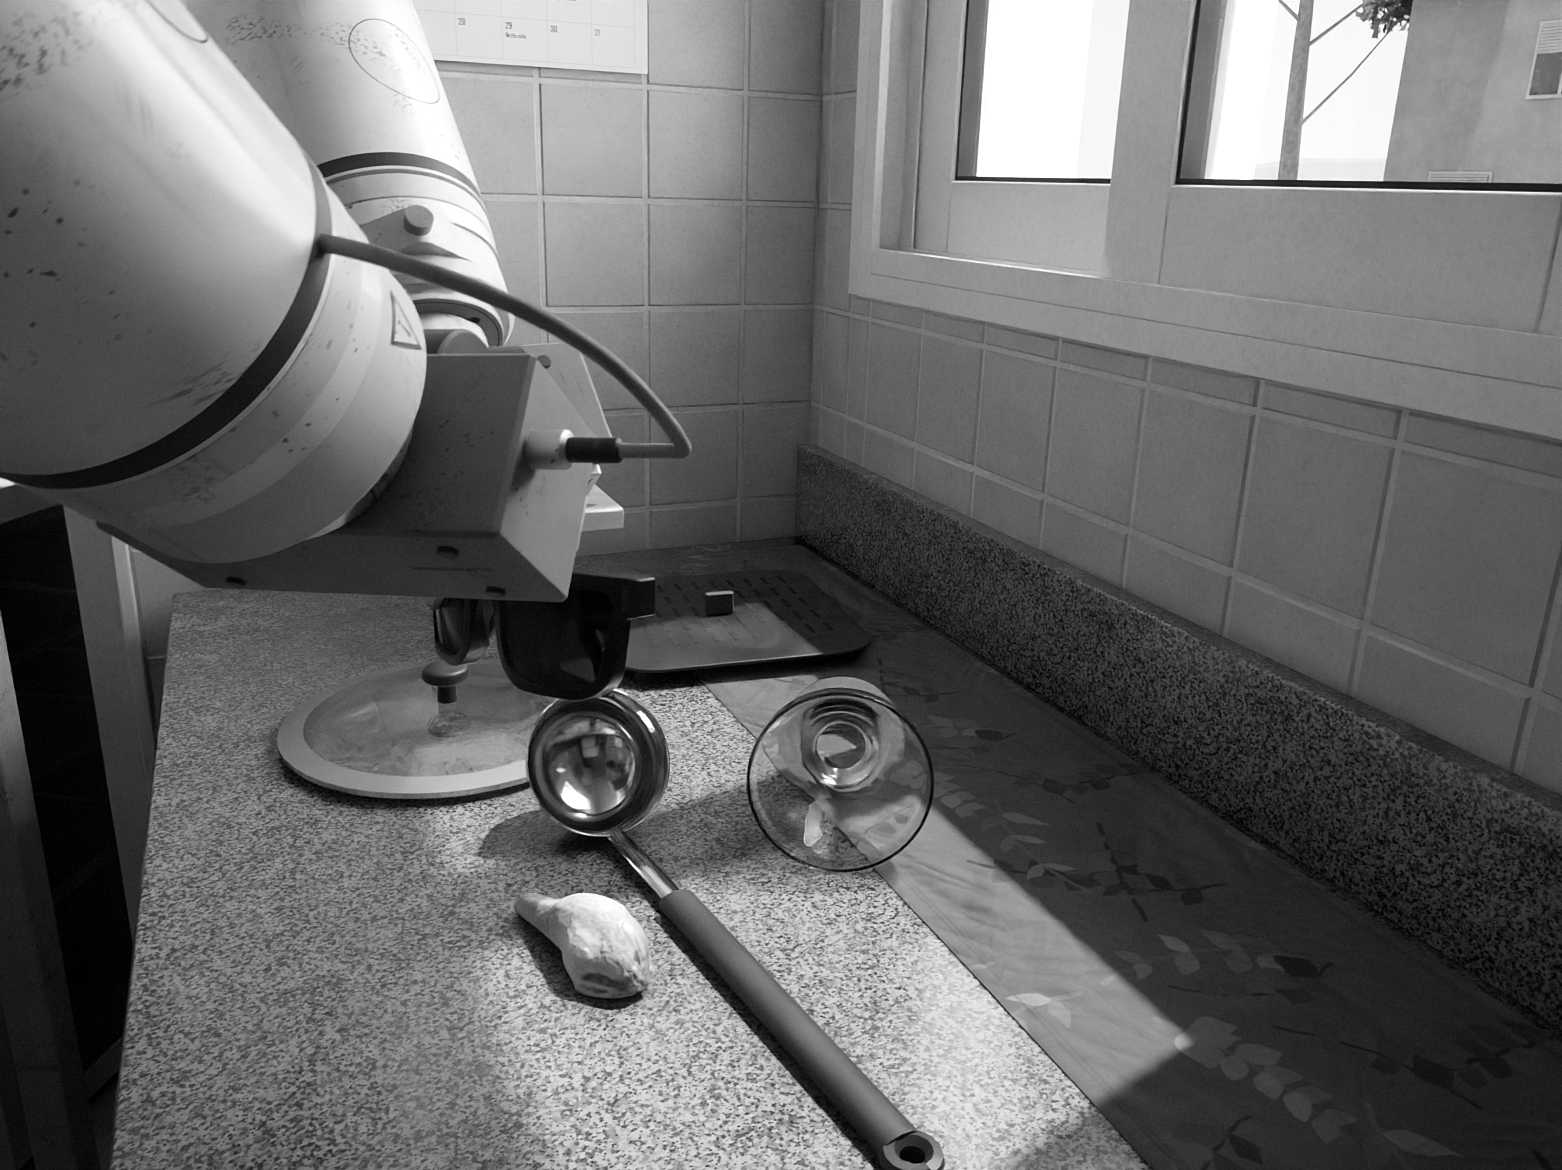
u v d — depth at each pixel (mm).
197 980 567
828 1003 566
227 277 238
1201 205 758
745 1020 552
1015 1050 539
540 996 564
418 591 371
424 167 504
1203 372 760
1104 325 836
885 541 1124
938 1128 493
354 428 289
